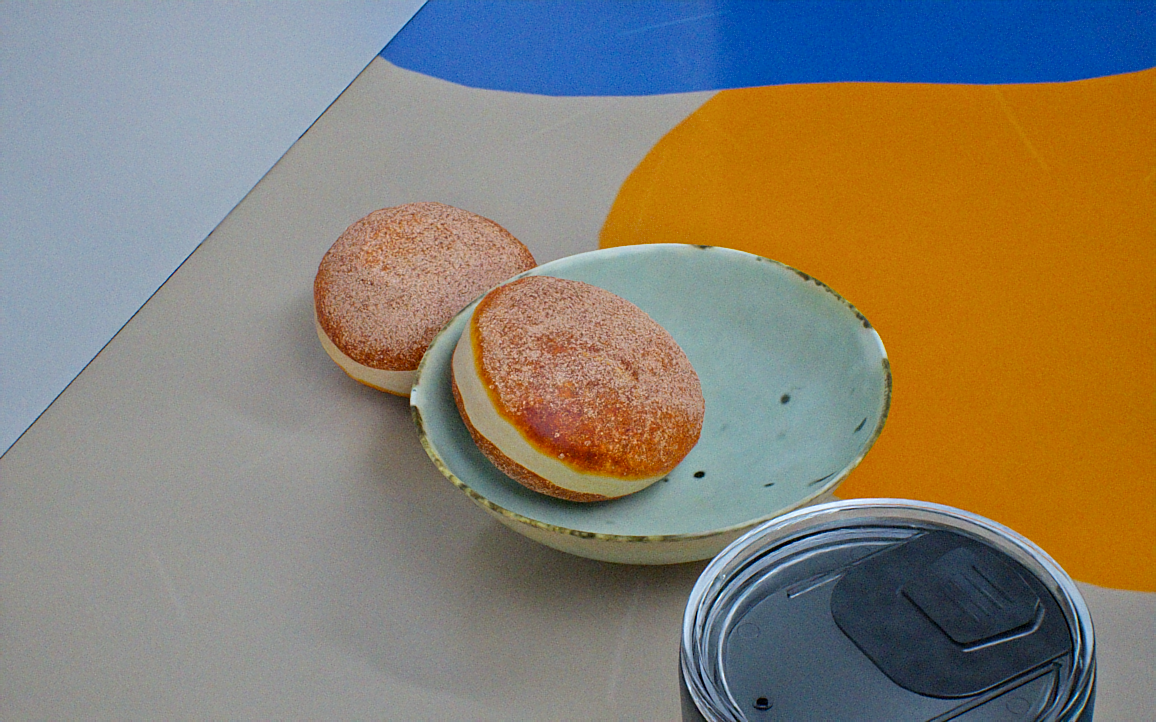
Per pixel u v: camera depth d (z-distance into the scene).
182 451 0.880
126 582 0.826
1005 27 1.073
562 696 0.768
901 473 0.841
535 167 1.012
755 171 0.997
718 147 1.014
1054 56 1.051
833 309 0.833
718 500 0.816
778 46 1.075
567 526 0.800
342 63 1.064
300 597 0.814
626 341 0.801
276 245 0.980
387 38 1.100
